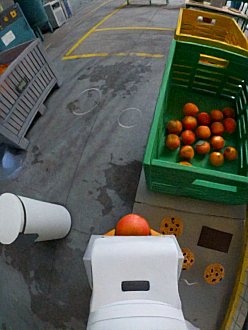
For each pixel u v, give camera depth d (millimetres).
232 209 486
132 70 1776
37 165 1374
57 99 1676
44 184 1303
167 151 553
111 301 87
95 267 90
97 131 1467
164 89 336
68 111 1586
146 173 330
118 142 1414
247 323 197
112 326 69
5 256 1051
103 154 1379
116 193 1257
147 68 1780
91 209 1217
